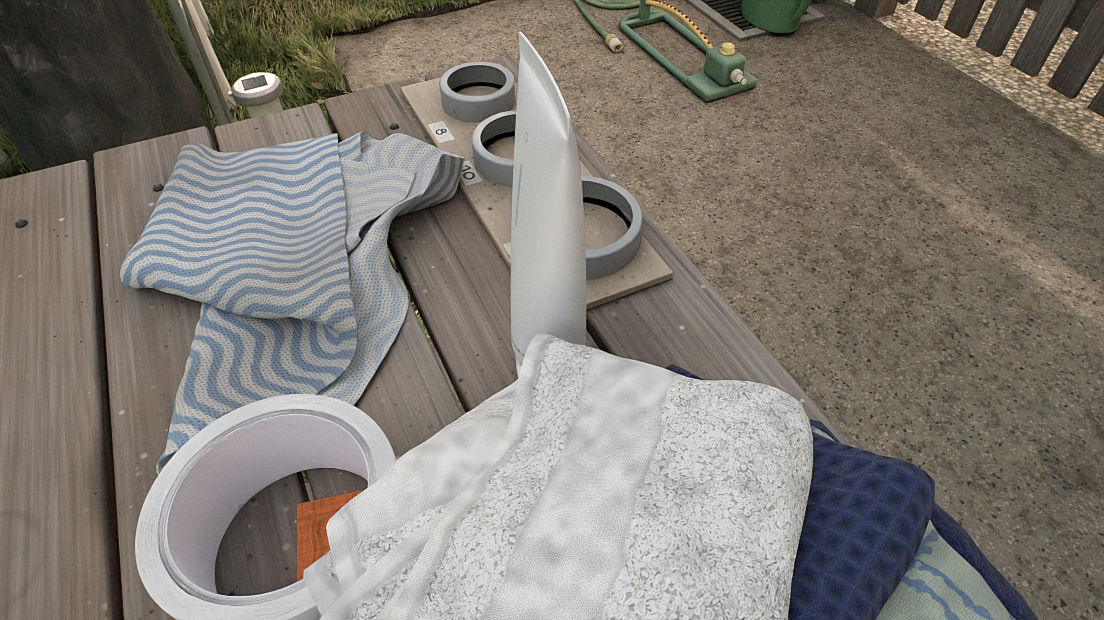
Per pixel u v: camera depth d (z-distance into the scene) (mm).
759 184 1629
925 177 1642
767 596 197
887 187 1619
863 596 212
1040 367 1273
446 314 400
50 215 460
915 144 1729
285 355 377
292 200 458
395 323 394
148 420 354
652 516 208
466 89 547
